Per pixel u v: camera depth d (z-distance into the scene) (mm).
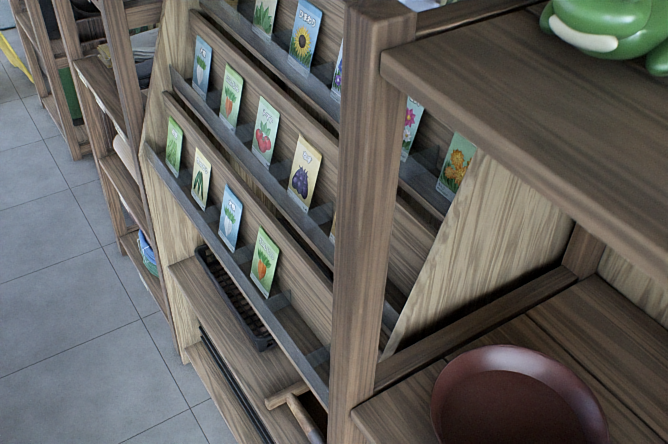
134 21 1366
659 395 811
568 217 939
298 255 1090
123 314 2204
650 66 444
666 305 879
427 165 969
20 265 2357
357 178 556
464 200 764
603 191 358
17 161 2804
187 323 1952
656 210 348
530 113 415
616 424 780
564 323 892
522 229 882
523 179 392
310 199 1118
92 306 2226
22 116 3057
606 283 949
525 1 540
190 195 1430
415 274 955
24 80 3294
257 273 1227
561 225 942
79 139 2833
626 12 406
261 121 1215
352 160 552
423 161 976
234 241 1286
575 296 929
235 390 1853
